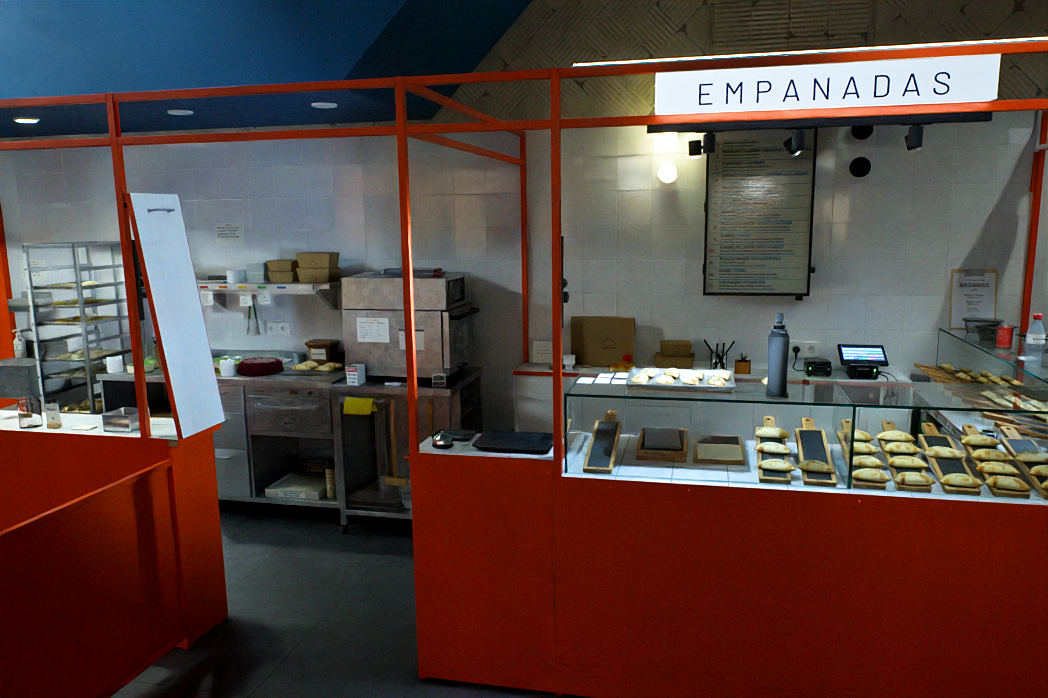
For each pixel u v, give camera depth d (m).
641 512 2.856
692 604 2.873
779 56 2.497
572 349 4.791
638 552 2.885
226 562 4.291
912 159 4.245
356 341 4.575
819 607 2.771
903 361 4.431
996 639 2.656
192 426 3.306
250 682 3.177
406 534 4.633
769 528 2.762
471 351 4.881
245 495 4.841
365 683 3.158
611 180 4.615
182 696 3.090
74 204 5.446
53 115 4.367
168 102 3.946
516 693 3.078
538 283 4.818
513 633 3.055
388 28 3.494
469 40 4.285
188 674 3.239
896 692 2.763
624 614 2.939
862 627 2.750
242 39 3.621
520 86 4.630
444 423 4.383
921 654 2.721
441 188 4.850
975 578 2.637
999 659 2.666
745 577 2.812
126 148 5.283
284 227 5.127
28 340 5.708
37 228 5.546
